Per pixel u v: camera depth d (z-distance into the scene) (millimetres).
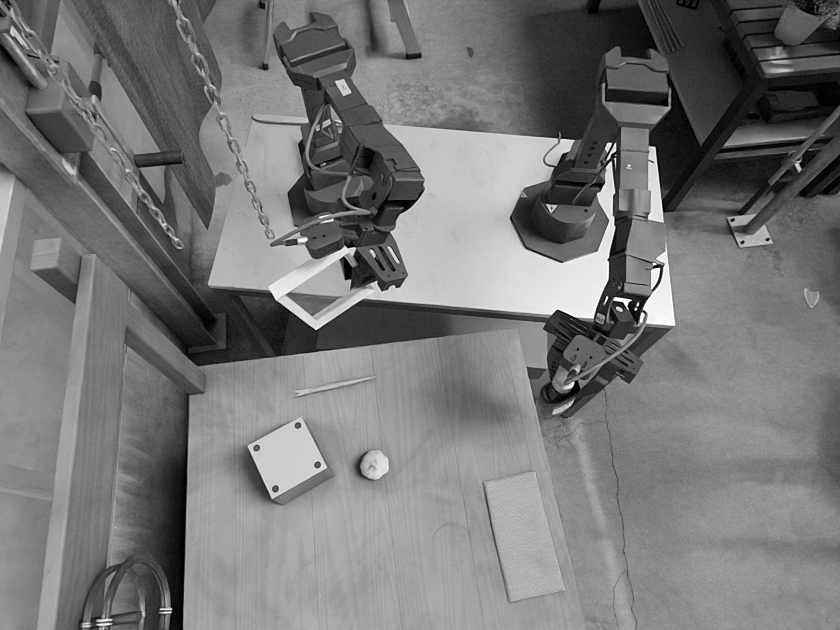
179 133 1432
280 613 920
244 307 1311
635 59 826
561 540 976
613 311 783
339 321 1733
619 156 805
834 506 1782
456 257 1198
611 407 1898
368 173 716
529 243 1206
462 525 982
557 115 2425
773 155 1984
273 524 976
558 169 1091
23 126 939
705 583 1682
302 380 1084
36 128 973
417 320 1740
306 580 941
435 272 1182
